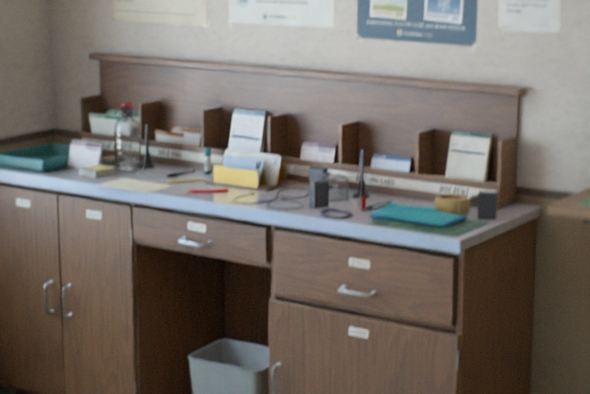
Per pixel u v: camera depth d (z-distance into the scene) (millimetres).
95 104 5348
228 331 5206
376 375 4203
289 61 4849
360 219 4188
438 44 4498
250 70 4891
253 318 5126
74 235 4845
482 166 4418
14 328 5107
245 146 4938
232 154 4771
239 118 4961
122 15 5256
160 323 4877
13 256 5044
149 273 4793
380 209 4269
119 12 5262
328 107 4773
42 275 4973
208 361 4700
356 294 4148
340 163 4648
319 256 4251
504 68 4377
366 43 4655
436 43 4500
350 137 4675
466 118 4471
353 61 4697
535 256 4427
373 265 4141
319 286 4270
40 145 5236
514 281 4298
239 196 4504
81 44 5405
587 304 4351
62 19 5441
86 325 4887
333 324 4264
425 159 4512
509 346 4323
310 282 4288
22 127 5415
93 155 4961
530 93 4340
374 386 4215
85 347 4909
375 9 4610
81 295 4876
